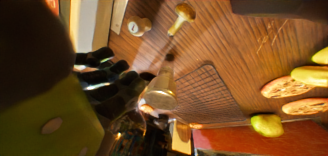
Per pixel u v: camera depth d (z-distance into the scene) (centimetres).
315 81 9.8
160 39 16.2
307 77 10.5
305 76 10.7
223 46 14.1
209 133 42.6
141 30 10.6
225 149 33.3
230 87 20.3
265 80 16.5
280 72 14.5
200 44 15.0
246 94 20.6
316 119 20.3
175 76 22.4
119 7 13.5
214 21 12.0
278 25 10.3
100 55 6.5
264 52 13.0
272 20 10.1
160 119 40.1
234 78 18.2
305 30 9.8
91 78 5.8
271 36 11.3
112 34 17.9
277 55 12.7
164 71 12.0
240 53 14.2
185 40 15.2
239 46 13.4
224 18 11.4
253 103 22.4
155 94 8.3
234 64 15.9
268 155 23.6
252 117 25.2
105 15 13.2
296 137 21.3
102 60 6.9
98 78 6.1
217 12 11.2
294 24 9.7
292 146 21.0
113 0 13.1
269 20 10.2
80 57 5.7
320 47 10.5
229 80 18.9
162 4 12.1
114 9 13.8
